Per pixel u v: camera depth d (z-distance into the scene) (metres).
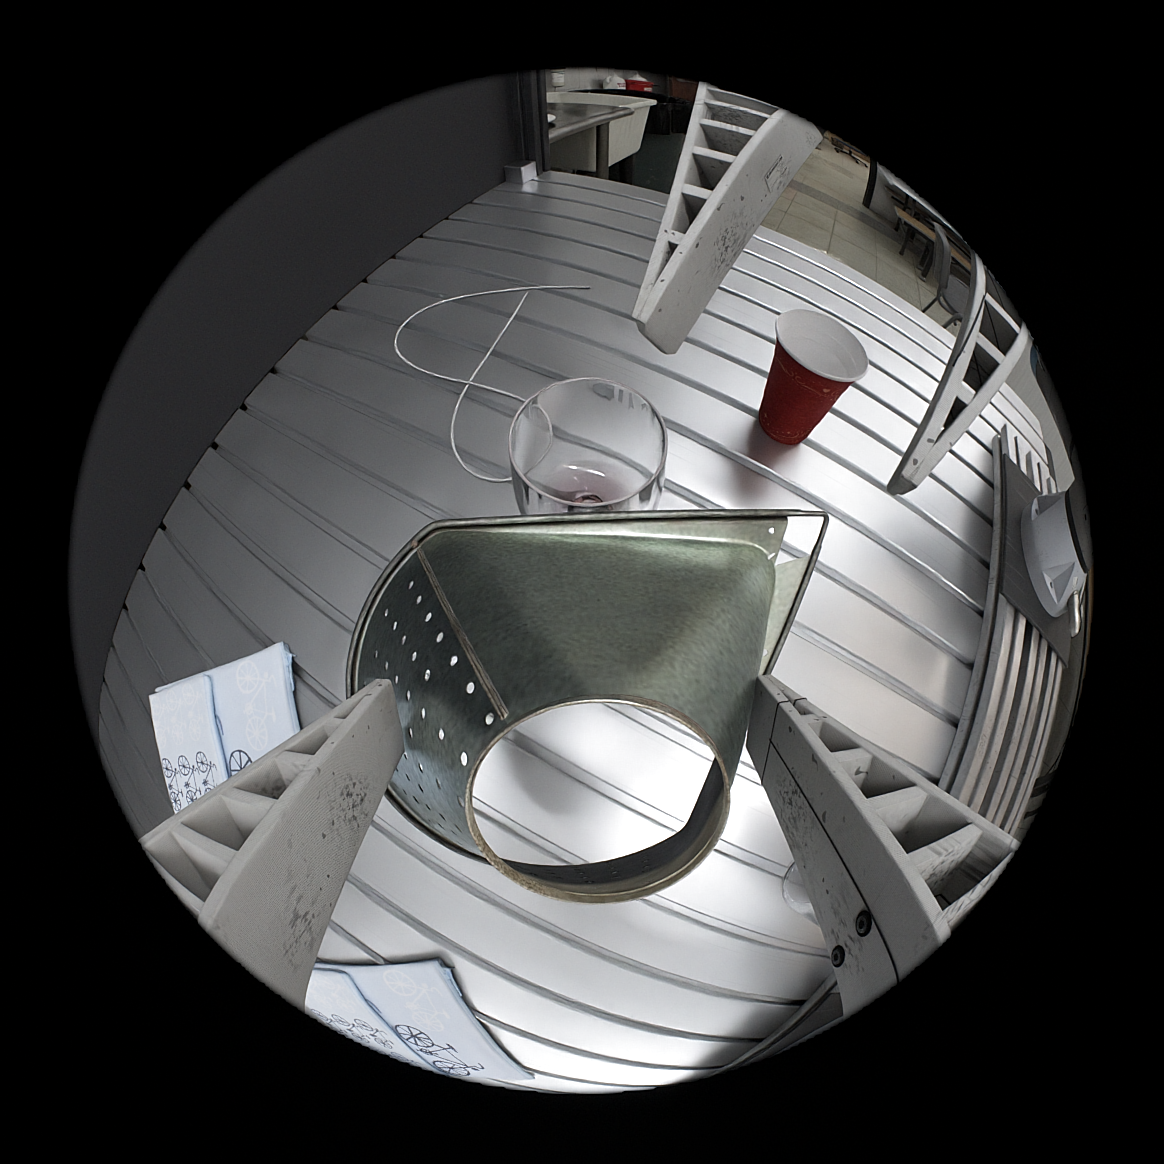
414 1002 0.239
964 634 0.338
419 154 0.404
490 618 0.106
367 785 0.090
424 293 0.487
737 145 0.077
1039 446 0.418
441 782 0.097
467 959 0.268
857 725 0.319
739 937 0.272
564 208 0.539
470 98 0.354
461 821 0.095
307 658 0.343
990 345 0.055
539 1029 0.243
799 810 0.078
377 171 0.375
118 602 0.349
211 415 0.401
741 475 0.388
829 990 0.226
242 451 0.412
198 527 0.385
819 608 0.350
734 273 0.484
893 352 0.448
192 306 0.284
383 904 0.284
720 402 0.413
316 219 0.361
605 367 0.428
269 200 0.269
